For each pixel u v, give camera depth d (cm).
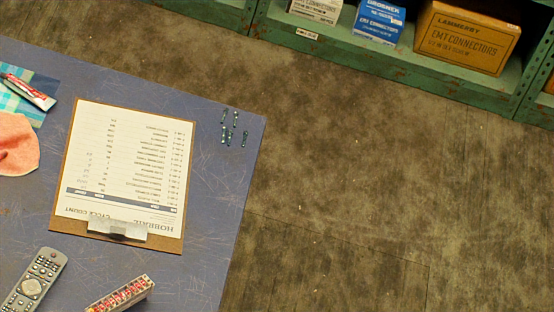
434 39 399.4
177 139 227.1
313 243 351.7
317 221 357.5
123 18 394.9
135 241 208.8
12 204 208.0
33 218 207.1
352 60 404.2
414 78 405.0
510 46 396.5
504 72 409.6
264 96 387.1
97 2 396.9
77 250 205.0
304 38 401.3
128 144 223.2
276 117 382.2
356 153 380.5
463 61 403.6
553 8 395.2
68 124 223.4
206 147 228.3
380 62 402.8
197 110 234.1
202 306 203.8
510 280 361.3
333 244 353.3
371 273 349.6
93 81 232.3
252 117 236.6
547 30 382.5
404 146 388.0
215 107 235.9
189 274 207.6
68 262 202.9
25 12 385.5
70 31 384.9
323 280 343.5
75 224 208.1
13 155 212.7
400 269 353.4
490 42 396.6
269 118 381.1
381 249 356.5
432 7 391.1
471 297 353.0
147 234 210.6
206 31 400.8
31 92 223.7
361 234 358.5
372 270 350.5
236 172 225.9
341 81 401.1
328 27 402.0
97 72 234.2
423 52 403.6
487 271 361.4
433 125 398.1
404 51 403.6
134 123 227.1
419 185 378.1
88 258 204.5
